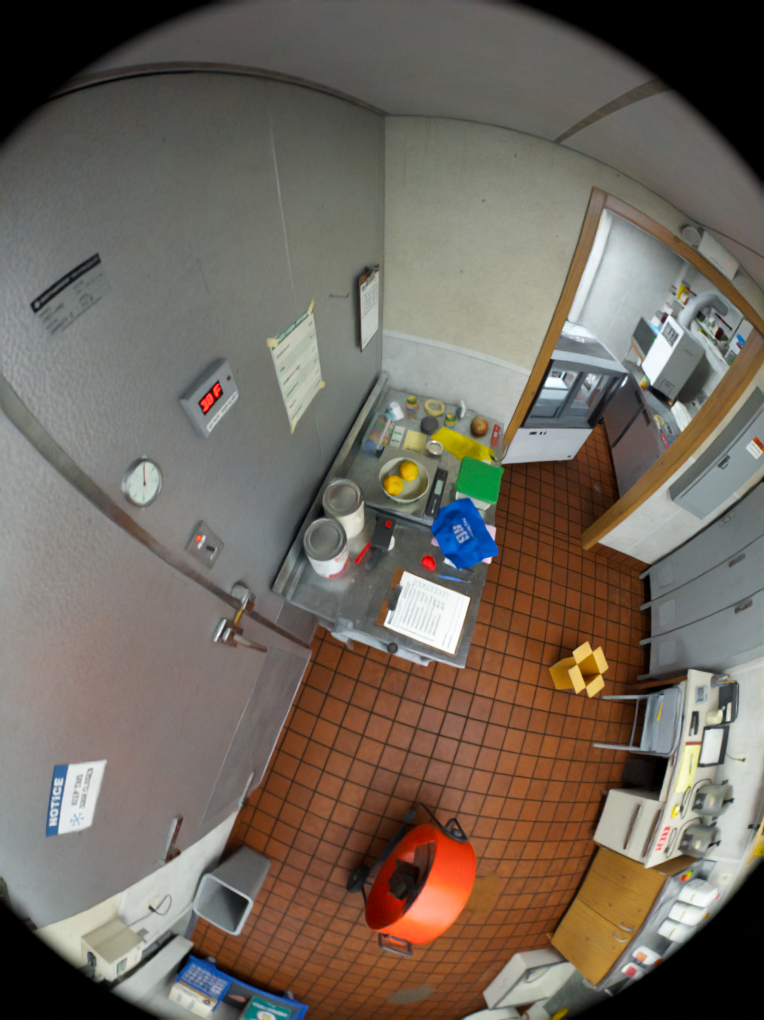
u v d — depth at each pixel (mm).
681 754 691
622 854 668
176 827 532
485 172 585
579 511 2260
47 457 224
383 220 879
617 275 1920
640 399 1876
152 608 451
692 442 946
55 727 226
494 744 1487
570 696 1574
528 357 1170
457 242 875
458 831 941
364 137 486
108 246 185
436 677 1720
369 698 1672
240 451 649
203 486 560
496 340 1177
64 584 263
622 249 1642
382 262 1043
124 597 380
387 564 1137
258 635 953
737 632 715
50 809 158
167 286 306
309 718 1612
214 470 580
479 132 451
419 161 628
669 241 396
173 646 527
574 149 342
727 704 659
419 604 1057
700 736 694
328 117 333
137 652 422
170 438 437
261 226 409
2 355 121
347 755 1504
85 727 289
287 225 470
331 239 644
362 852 1178
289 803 1340
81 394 250
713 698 774
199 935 617
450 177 651
